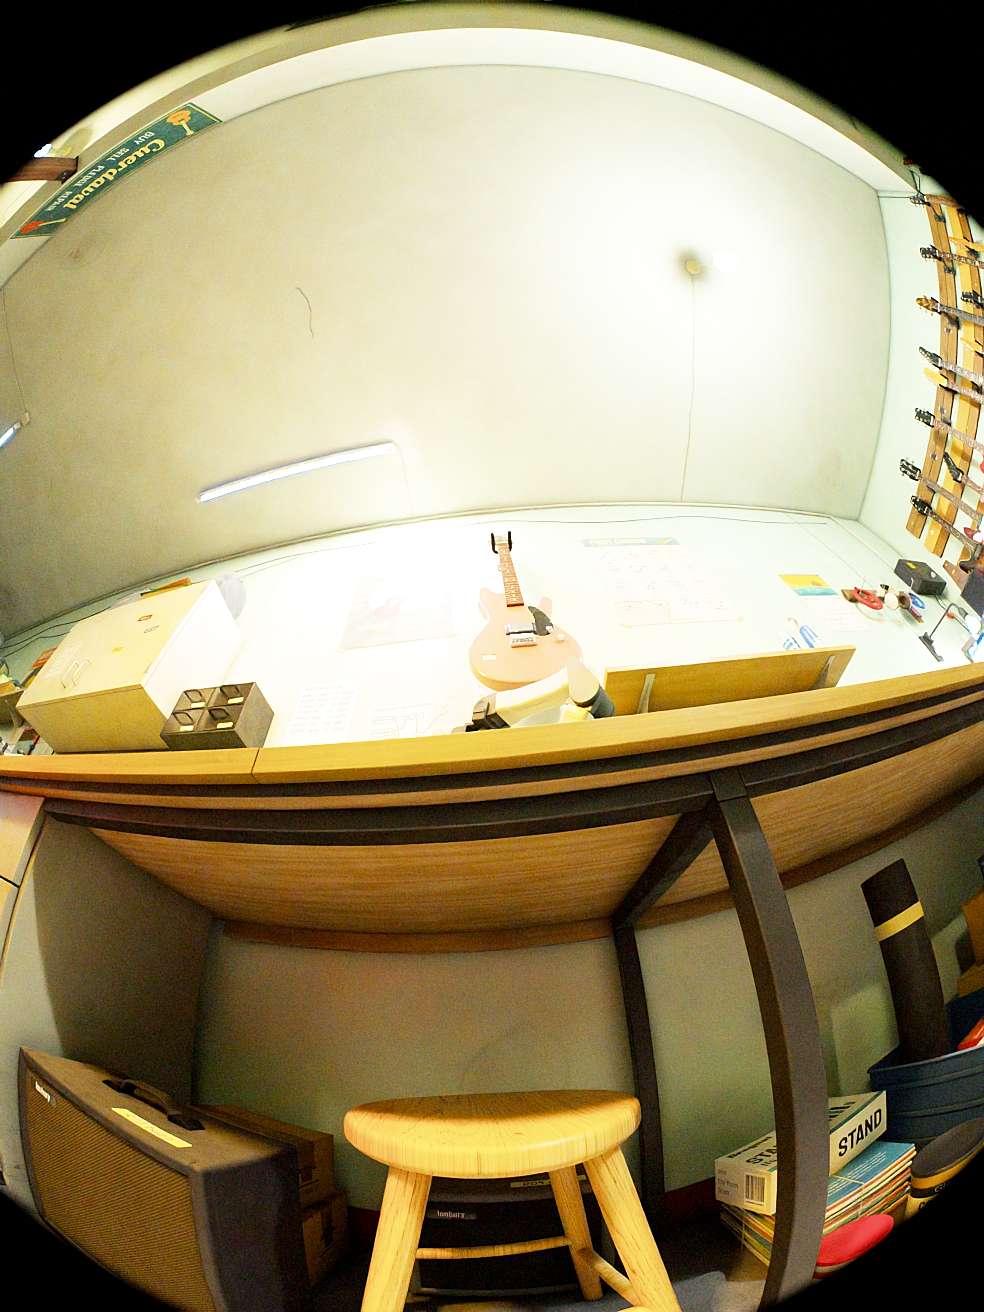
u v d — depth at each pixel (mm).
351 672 1386
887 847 686
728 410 1739
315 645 1521
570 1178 247
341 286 1311
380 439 1921
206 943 693
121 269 866
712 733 340
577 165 813
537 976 694
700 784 349
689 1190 289
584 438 1940
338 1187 365
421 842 374
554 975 691
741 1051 491
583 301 1403
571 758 353
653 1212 253
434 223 1103
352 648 1477
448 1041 613
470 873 503
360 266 1244
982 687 314
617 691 1044
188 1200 98
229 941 765
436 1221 242
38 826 372
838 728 334
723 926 693
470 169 867
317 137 600
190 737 1059
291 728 1230
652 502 2184
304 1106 502
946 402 871
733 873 299
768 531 1922
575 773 349
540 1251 185
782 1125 129
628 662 1282
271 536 2263
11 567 2003
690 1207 254
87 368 1237
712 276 1184
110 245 701
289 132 526
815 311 1147
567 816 349
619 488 2141
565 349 1597
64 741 1189
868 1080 307
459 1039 615
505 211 1057
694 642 1318
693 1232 182
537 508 2213
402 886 537
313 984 702
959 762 497
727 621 1382
